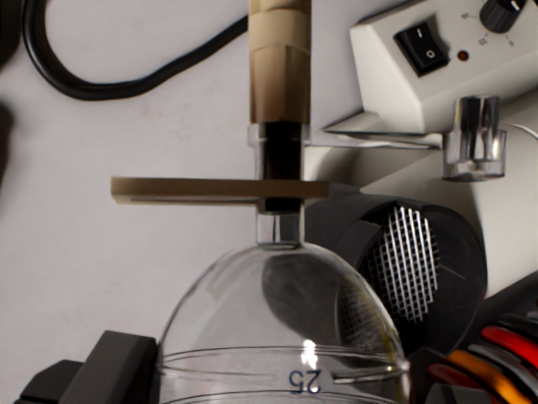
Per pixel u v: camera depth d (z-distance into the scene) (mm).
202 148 372
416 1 380
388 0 389
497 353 420
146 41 338
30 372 376
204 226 390
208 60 356
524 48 379
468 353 425
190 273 398
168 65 343
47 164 339
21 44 314
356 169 390
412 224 319
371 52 371
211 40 348
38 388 85
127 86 337
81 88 328
